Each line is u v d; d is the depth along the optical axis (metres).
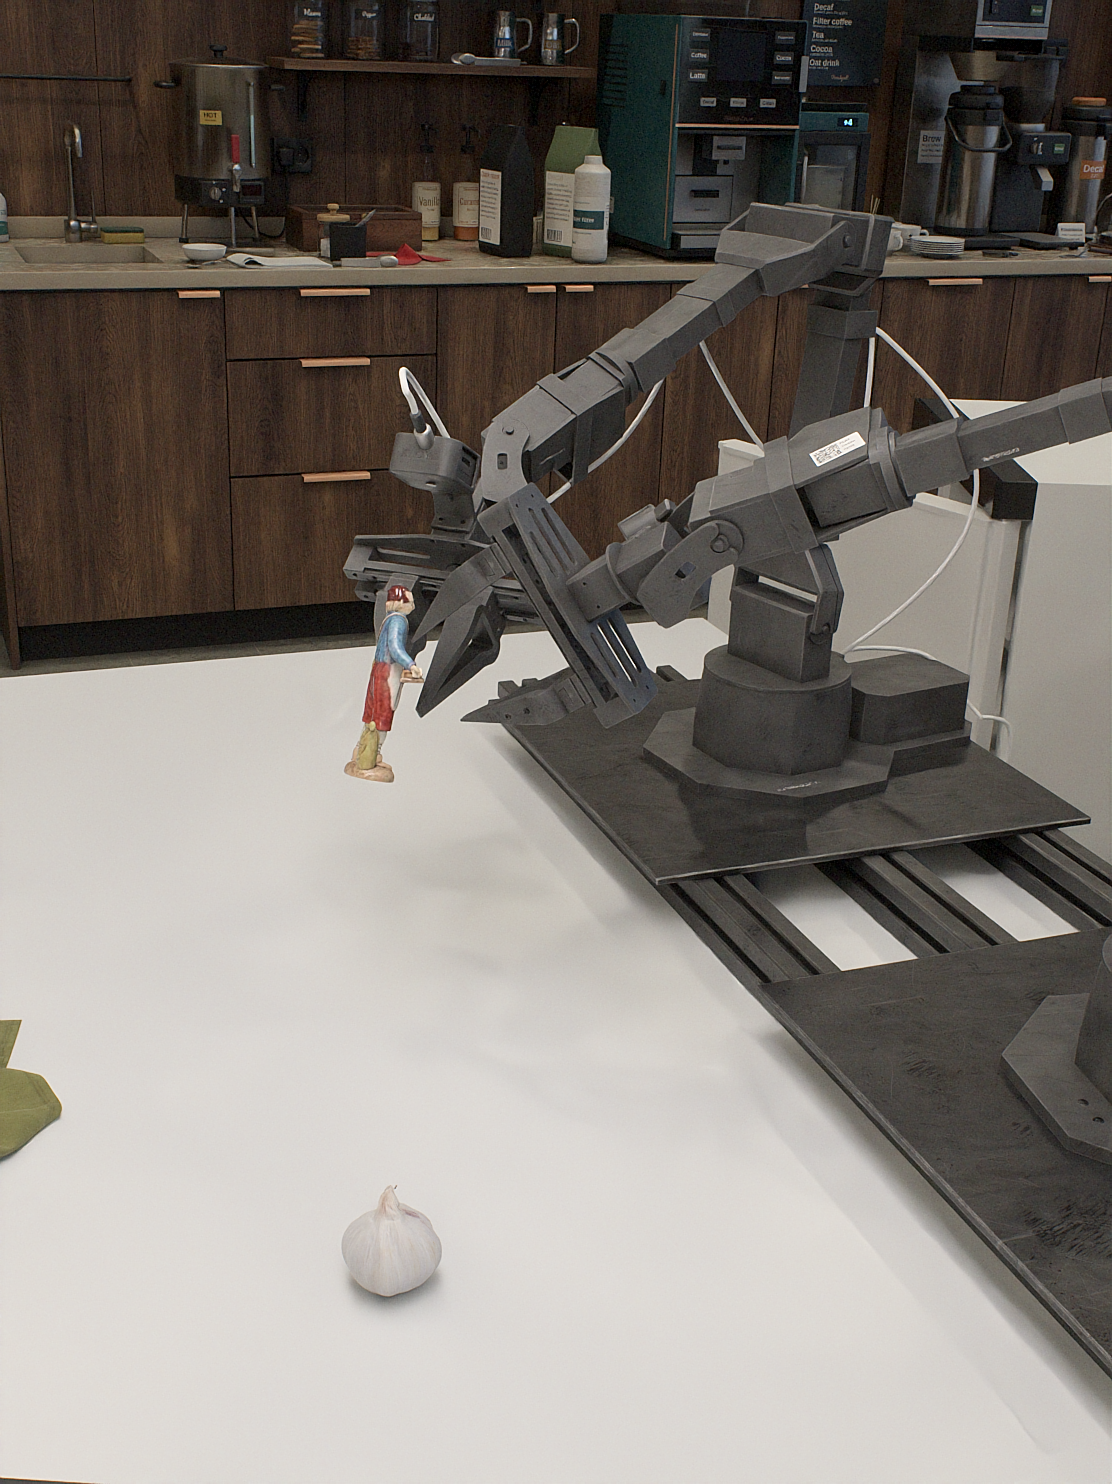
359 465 4.232
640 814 1.391
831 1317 0.924
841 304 1.383
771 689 1.430
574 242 4.270
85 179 4.350
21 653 4.218
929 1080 1.052
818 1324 0.918
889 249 4.633
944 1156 0.981
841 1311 0.928
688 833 1.362
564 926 1.312
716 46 4.217
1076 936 1.228
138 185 4.399
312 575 4.290
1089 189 5.133
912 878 1.327
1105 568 2.568
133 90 4.317
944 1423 0.857
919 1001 1.137
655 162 4.366
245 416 4.092
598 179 4.198
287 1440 0.831
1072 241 4.924
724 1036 1.177
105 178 4.366
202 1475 0.810
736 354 4.484
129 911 1.310
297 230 4.318
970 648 2.621
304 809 1.489
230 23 4.341
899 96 4.948
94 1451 0.821
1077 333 4.829
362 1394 0.860
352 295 4.080
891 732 1.522
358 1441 0.832
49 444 3.957
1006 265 4.652
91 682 1.750
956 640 2.635
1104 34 5.207
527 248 4.341
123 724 1.650
